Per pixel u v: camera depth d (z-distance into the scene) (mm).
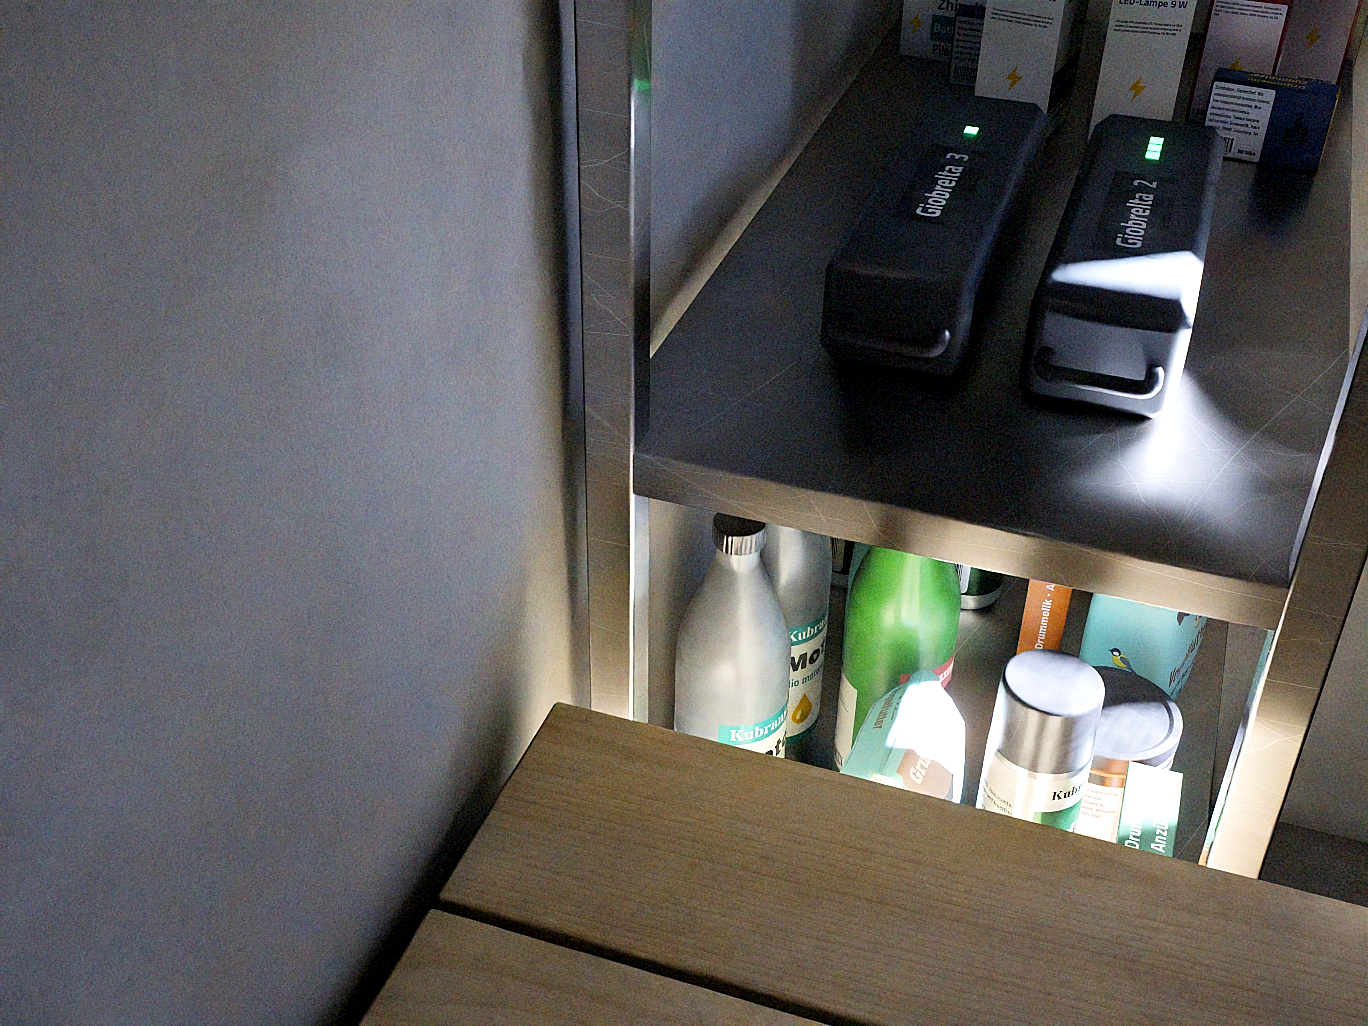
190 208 512
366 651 704
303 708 658
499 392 789
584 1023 730
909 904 791
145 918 575
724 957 762
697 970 757
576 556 957
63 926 527
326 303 607
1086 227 955
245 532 585
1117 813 1056
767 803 845
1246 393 936
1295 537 819
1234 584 794
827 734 1284
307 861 691
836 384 936
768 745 1101
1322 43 1307
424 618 758
